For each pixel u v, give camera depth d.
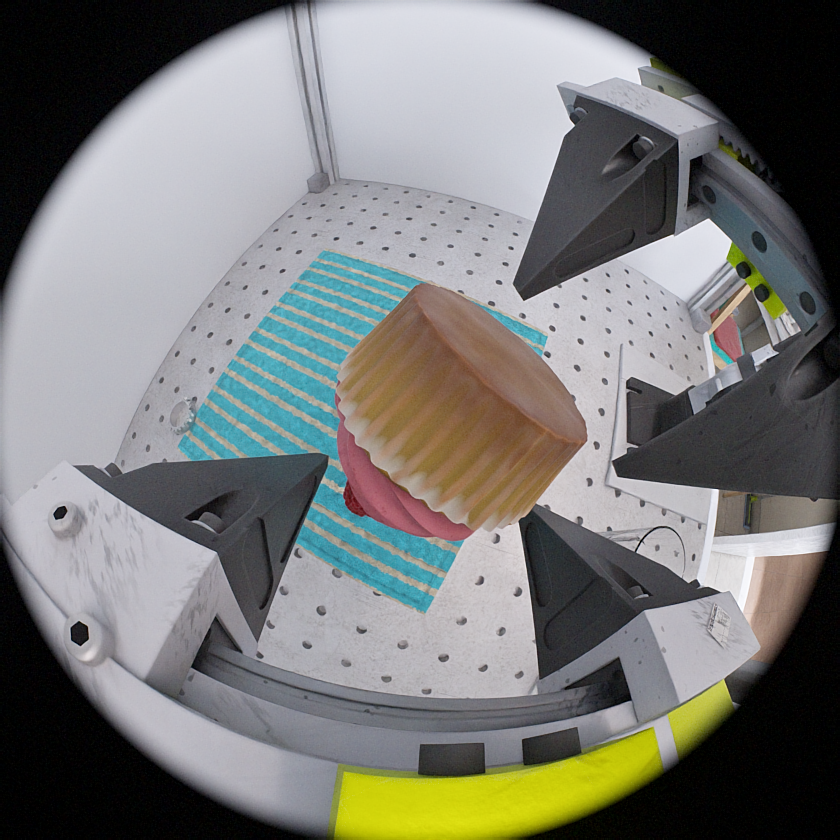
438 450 0.052
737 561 0.990
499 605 0.285
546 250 0.066
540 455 0.050
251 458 0.072
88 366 0.236
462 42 0.196
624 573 0.053
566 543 0.067
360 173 0.522
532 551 0.083
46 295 0.135
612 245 0.063
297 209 0.502
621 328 0.415
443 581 0.295
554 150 0.338
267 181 0.405
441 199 0.512
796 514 0.683
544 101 0.259
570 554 0.064
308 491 0.081
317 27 0.176
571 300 0.427
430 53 0.228
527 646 0.266
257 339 0.385
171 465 0.050
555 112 0.270
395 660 0.262
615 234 0.059
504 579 0.295
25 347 0.125
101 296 0.221
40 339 0.146
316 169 0.496
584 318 0.420
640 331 0.416
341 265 0.432
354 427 0.058
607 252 0.066
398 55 0.240
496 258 0.451
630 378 0.362
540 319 0.410
